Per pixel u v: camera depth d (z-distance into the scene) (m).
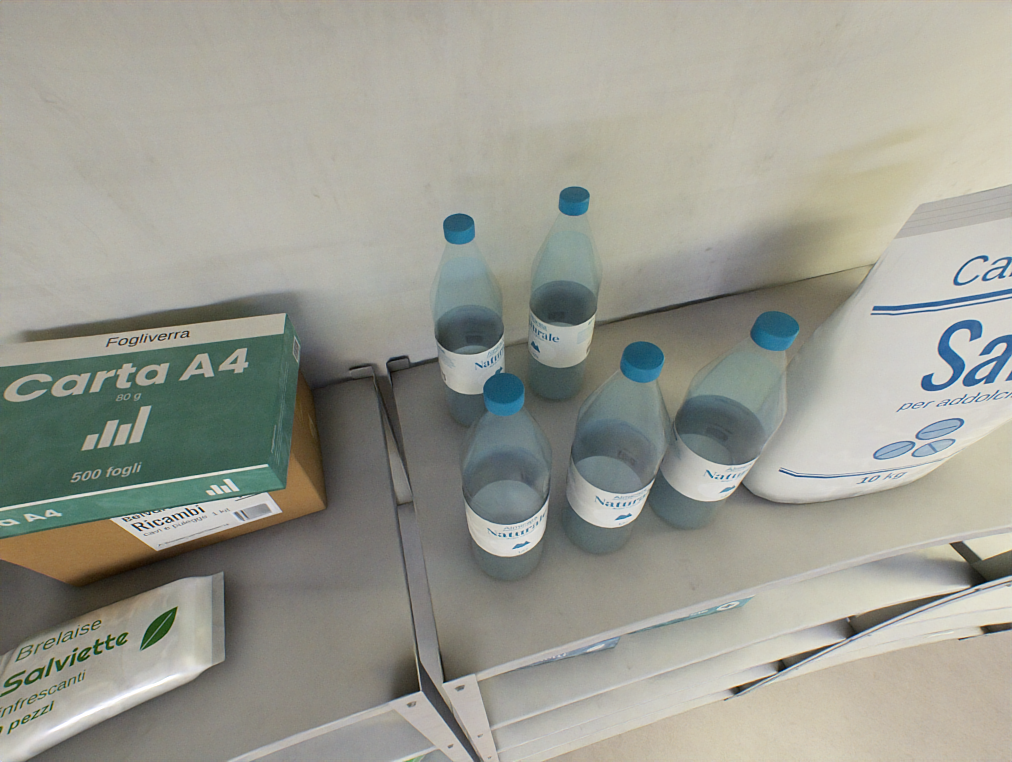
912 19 0.644
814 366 0.518
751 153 0.713
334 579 0.627
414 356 0.832
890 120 0.739
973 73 0.726
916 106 0.735
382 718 0.920
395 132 0.565
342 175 0.585
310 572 0.633
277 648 0.584
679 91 0.619
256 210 0.589
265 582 0.628
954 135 0.795
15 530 0.517
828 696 2.183
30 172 0.516
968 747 2.125
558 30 0.535
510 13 0.512
